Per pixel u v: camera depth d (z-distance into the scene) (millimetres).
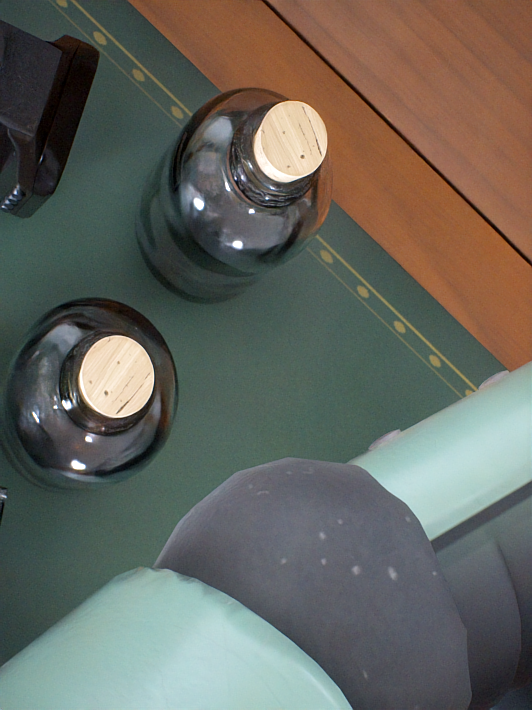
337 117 429
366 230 428
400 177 432
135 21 415
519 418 85
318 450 417
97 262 406
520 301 438
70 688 69
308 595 75
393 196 431
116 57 413
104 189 409
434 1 440
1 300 399
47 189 354
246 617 73
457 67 440
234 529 78
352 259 425
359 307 424
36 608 394
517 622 81
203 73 420
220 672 70
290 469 81
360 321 424
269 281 418
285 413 416
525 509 82
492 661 80
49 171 351
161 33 417
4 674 73
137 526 403
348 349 422
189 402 409
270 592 75
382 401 424
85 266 405
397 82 435
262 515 77
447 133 437
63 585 396
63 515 398
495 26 444
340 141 428
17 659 74
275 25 427
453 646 78
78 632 73
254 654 71
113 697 68
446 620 77
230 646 71
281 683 70
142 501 403
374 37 434
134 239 410
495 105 442
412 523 79
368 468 83
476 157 439
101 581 399
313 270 422
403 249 430
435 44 439
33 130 343
